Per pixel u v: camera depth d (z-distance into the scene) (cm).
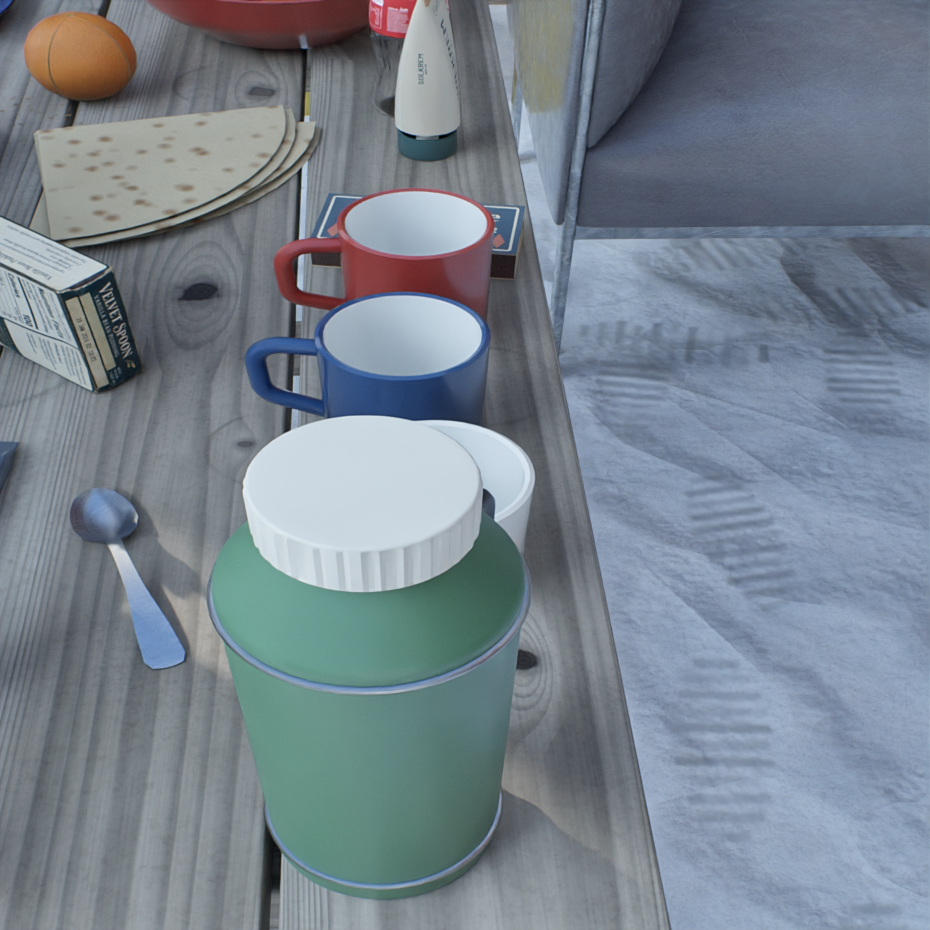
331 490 32.8
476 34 105.7
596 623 60.1
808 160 149.2
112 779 53.4
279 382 72.5
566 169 148.3
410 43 82.1
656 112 148.9
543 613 60.5
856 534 157.7
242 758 54.3
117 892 49.7
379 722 36.6
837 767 133.1
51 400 71.0
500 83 99.4
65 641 58.7
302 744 38.7
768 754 134.2
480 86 99.0
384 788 40.5
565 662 58.4
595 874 50.7
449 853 47.3
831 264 200.6
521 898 49.9
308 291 78.9
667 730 136.0
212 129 90.4
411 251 76.6
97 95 93.7
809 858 125.4
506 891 50.1
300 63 101.3
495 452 58.5
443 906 49.6
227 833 51.7
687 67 153.5
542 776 53.9
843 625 147.1
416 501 32.6
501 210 82.0
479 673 36.4
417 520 32.1
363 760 38.7
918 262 201.5
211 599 36.9
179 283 79.3
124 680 57.1
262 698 37.5
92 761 54.0
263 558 34.8
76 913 49.1
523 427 70.1
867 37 154.9
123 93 97.0
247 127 90.7
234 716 55.8
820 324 189.1
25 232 68.4
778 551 155.5
